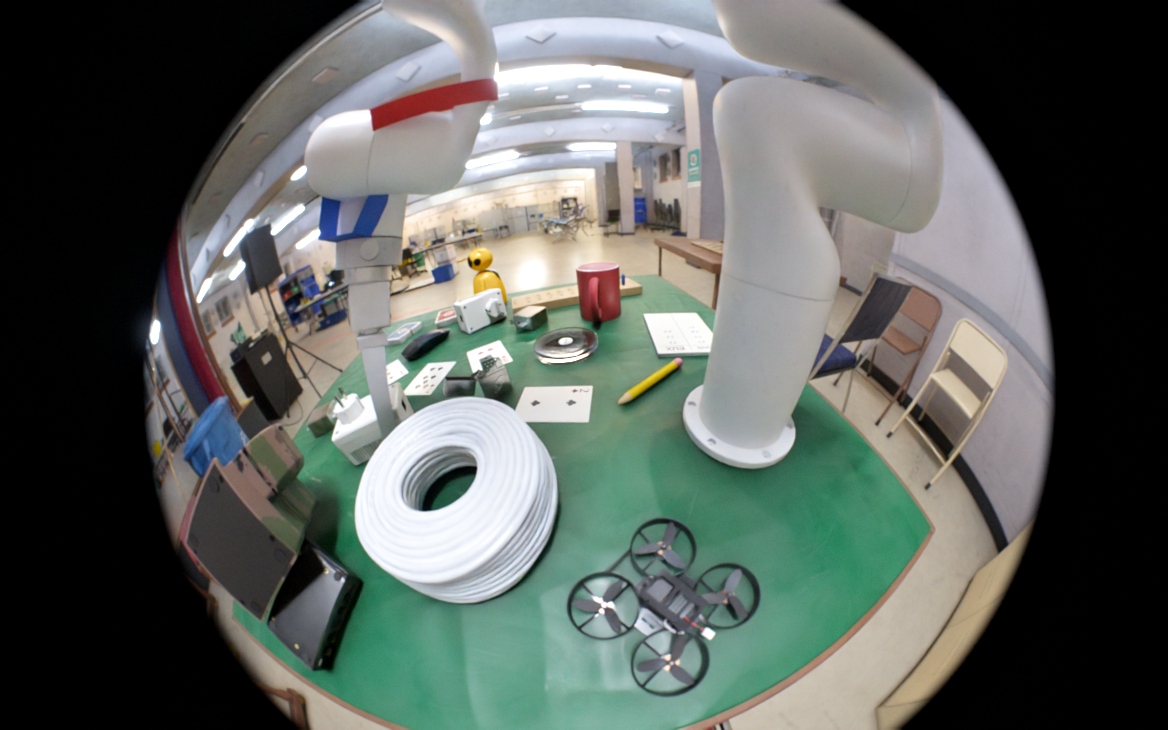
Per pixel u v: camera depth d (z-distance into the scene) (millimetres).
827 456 210
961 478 527
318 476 215
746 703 68
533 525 155
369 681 62
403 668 84
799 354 157
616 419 282
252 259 678
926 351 863
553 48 1509
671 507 197
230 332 4216
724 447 227
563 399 313
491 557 126
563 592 149
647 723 70
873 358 1275
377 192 125
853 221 2716
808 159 85
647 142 6241
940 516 478
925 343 741
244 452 77
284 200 2638
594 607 130
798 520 167
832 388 1341
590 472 231
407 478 175
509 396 326
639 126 5832
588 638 122
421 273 6797
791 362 162
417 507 174
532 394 325
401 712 51
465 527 133
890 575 96
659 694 81
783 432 232
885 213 81
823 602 108
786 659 85
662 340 401
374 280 189
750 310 160
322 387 1823
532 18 1040
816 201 109
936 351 778
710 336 405
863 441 213
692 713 72
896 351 1128
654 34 1383
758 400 189
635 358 377
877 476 174
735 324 176
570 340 408
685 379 330
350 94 1003
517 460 176
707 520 184
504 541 133
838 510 162
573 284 713
